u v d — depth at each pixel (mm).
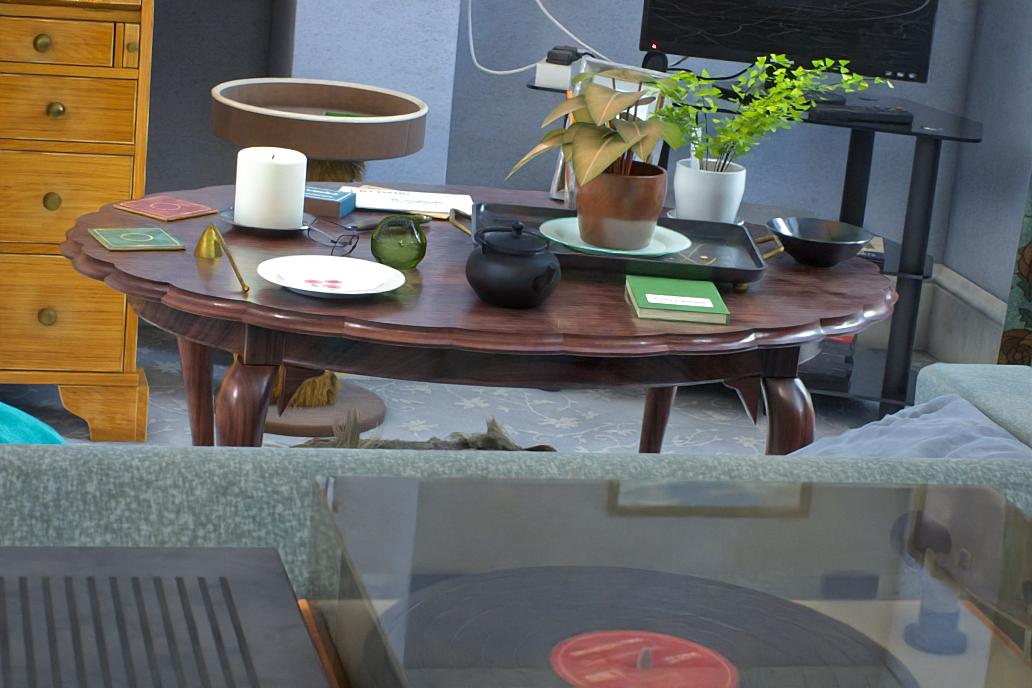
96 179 4004
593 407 4595
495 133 4915
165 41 4711
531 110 4919
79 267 2798
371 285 2757
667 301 2776
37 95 3944
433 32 4500
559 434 4408
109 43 3947
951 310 5121
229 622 1261
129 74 3969
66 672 1180
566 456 1643
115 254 2810
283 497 1566
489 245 2729
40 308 4044
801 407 2867
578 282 2886
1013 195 4895
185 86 4745
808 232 3157
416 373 2706
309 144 4082
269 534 1551
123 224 2961
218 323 2755
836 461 1689
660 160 4790
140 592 1288
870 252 4540
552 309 2749
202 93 4756
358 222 3032
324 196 3121
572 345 2652
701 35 4580
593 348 2654
